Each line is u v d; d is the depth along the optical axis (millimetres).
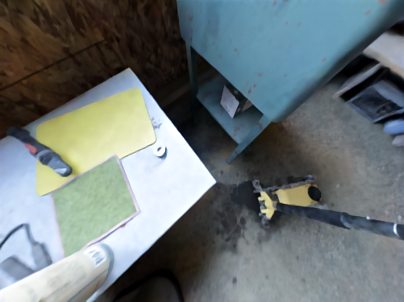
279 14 186
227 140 988
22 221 267
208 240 757
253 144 985
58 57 375
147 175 312
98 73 478
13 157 314
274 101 285
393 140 1050
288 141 1006
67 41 365
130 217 275
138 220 278
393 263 742
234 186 872
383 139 1049
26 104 396
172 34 567
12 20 282
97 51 430
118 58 489
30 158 315
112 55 468
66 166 280
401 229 209
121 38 450
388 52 830
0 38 286
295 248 756
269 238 771
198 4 294
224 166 917
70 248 251
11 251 248
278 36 204
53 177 297
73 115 358
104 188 294
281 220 808
